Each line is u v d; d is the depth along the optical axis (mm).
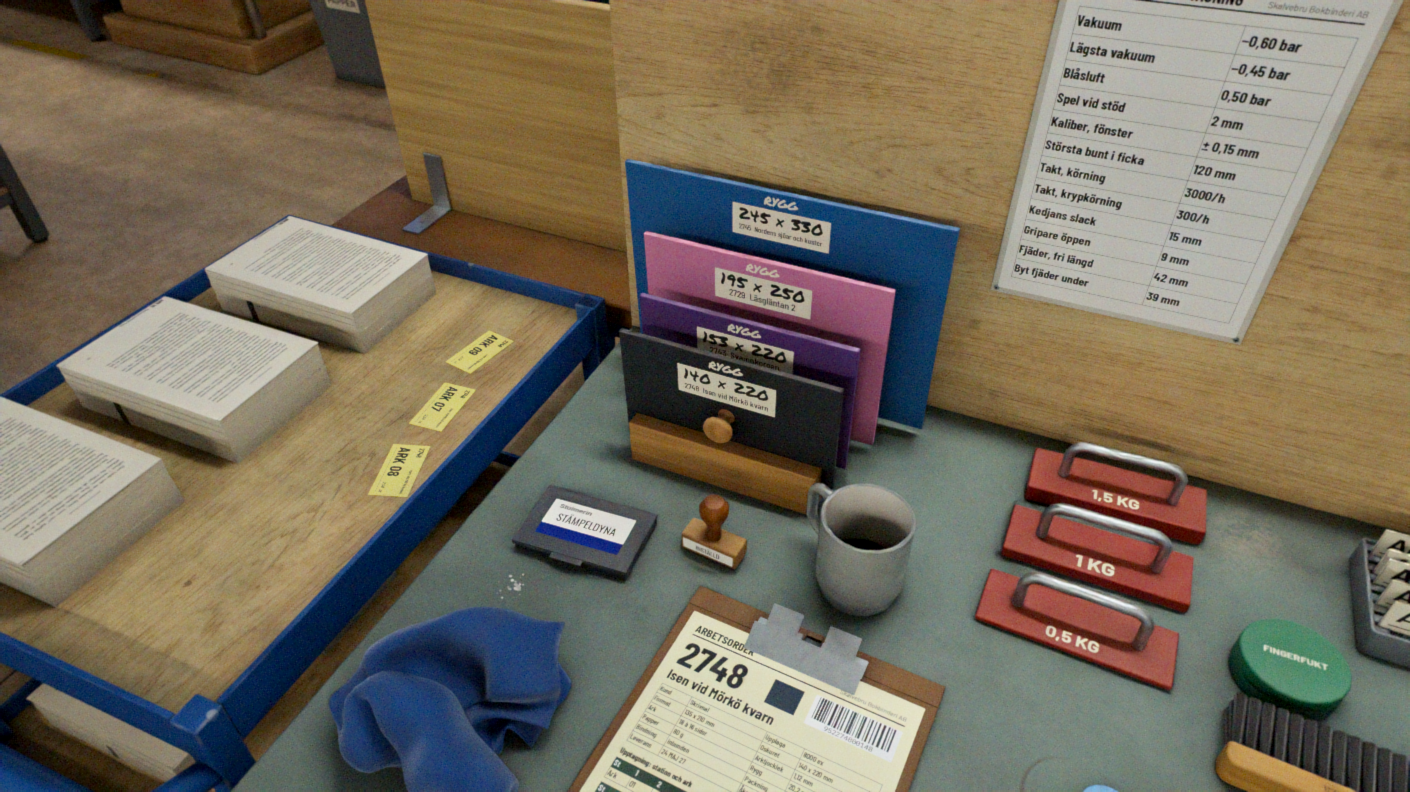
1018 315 937
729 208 922
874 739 744
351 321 1095
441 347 1133
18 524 842
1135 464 898
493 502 941
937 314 901
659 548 895
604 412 1043
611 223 1346
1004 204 874
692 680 783
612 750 737
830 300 886
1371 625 796
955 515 927
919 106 851
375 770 708
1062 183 838
